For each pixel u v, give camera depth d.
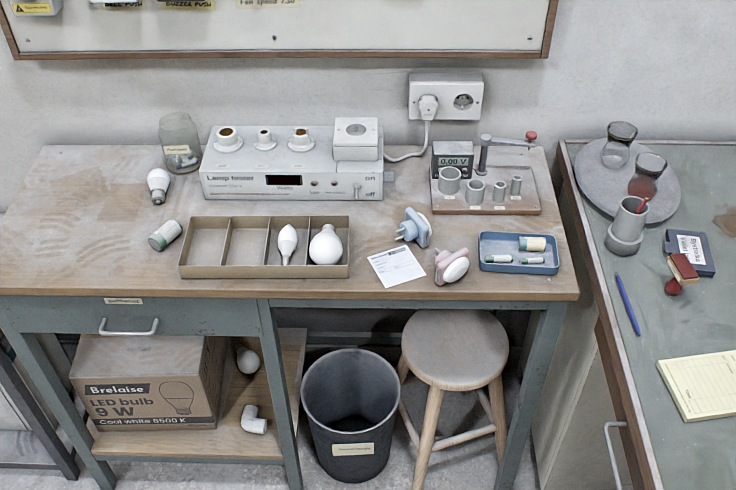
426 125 1.426
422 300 1.257
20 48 1.324
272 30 1.289
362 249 1.292
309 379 1.756
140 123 1.513
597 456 1.594
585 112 1.466
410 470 1.880
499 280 1.234
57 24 1.288
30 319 1.319
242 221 1.319
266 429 1.731
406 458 1.905
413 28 1.280
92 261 1.279
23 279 1.250
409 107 1.418
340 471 1.804
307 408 1.675
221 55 1.322
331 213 1.362
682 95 1.429
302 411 2.014
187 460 1.709
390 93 1.446
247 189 1.371
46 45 1.319
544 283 1.228
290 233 1.270
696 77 1.398
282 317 1.977
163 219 1.357
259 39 1.303
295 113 1.487
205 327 1.322
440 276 1.205
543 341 1.331
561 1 1.293
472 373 1.551
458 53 1.308
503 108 1.465
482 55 1.309
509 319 1.960
